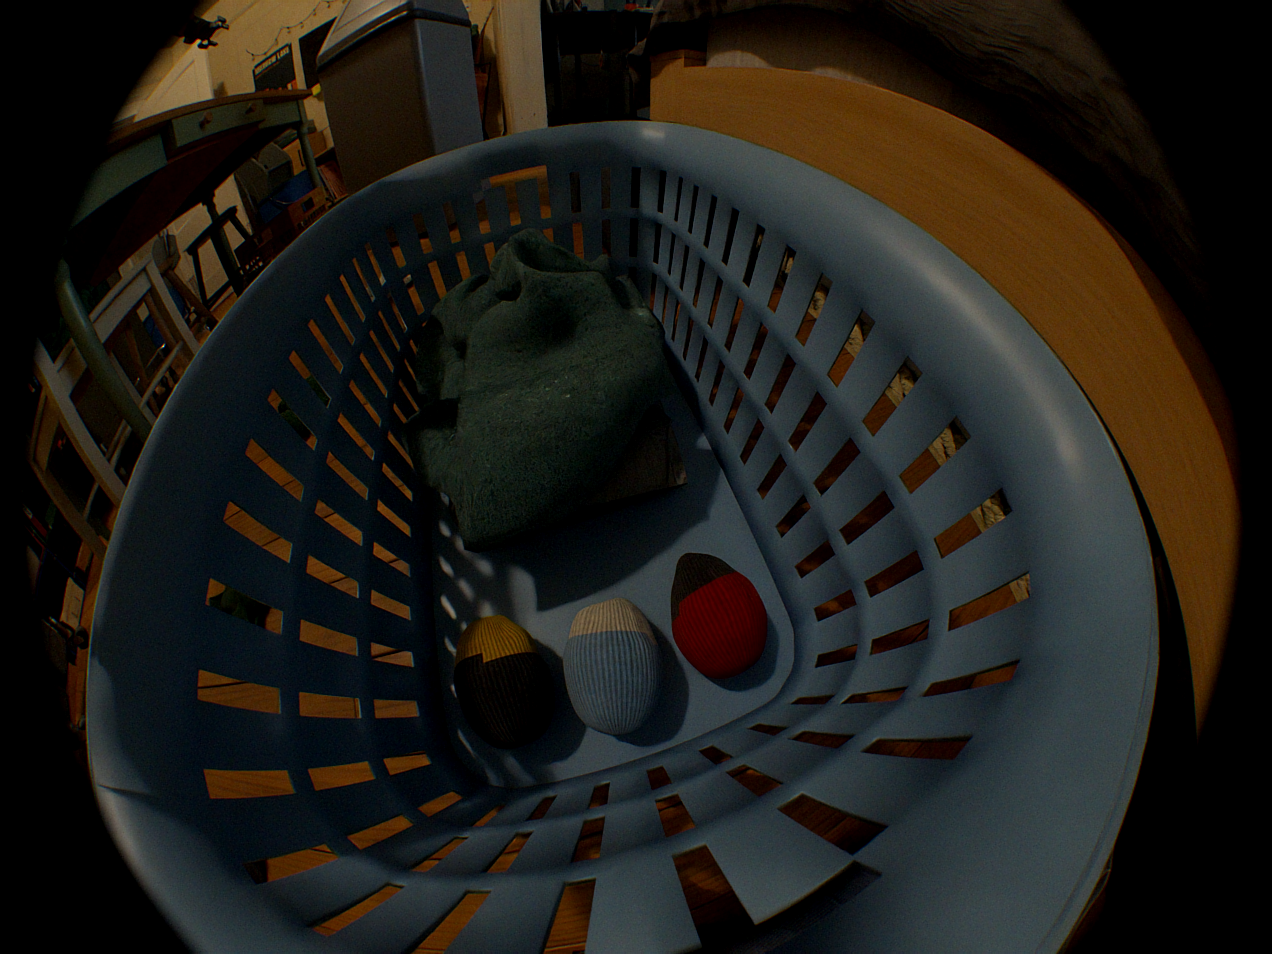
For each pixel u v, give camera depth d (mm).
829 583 213
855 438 177
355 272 229
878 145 248
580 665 197
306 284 159
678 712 227
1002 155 115
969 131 134
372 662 165
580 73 1713
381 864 66
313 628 242
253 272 599
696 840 80
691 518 311
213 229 452
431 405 225
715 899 149
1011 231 150
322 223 172
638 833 97
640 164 315
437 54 429
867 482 173
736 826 80
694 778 138
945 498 124
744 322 259
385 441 255
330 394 186
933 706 81
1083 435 51
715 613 211
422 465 235
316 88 910
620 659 194
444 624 256
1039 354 66
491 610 265
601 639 201
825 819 174
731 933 115
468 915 130
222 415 88
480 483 213
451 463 221
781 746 132
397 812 109
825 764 93
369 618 178
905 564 282
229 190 771
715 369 316
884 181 269
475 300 273
